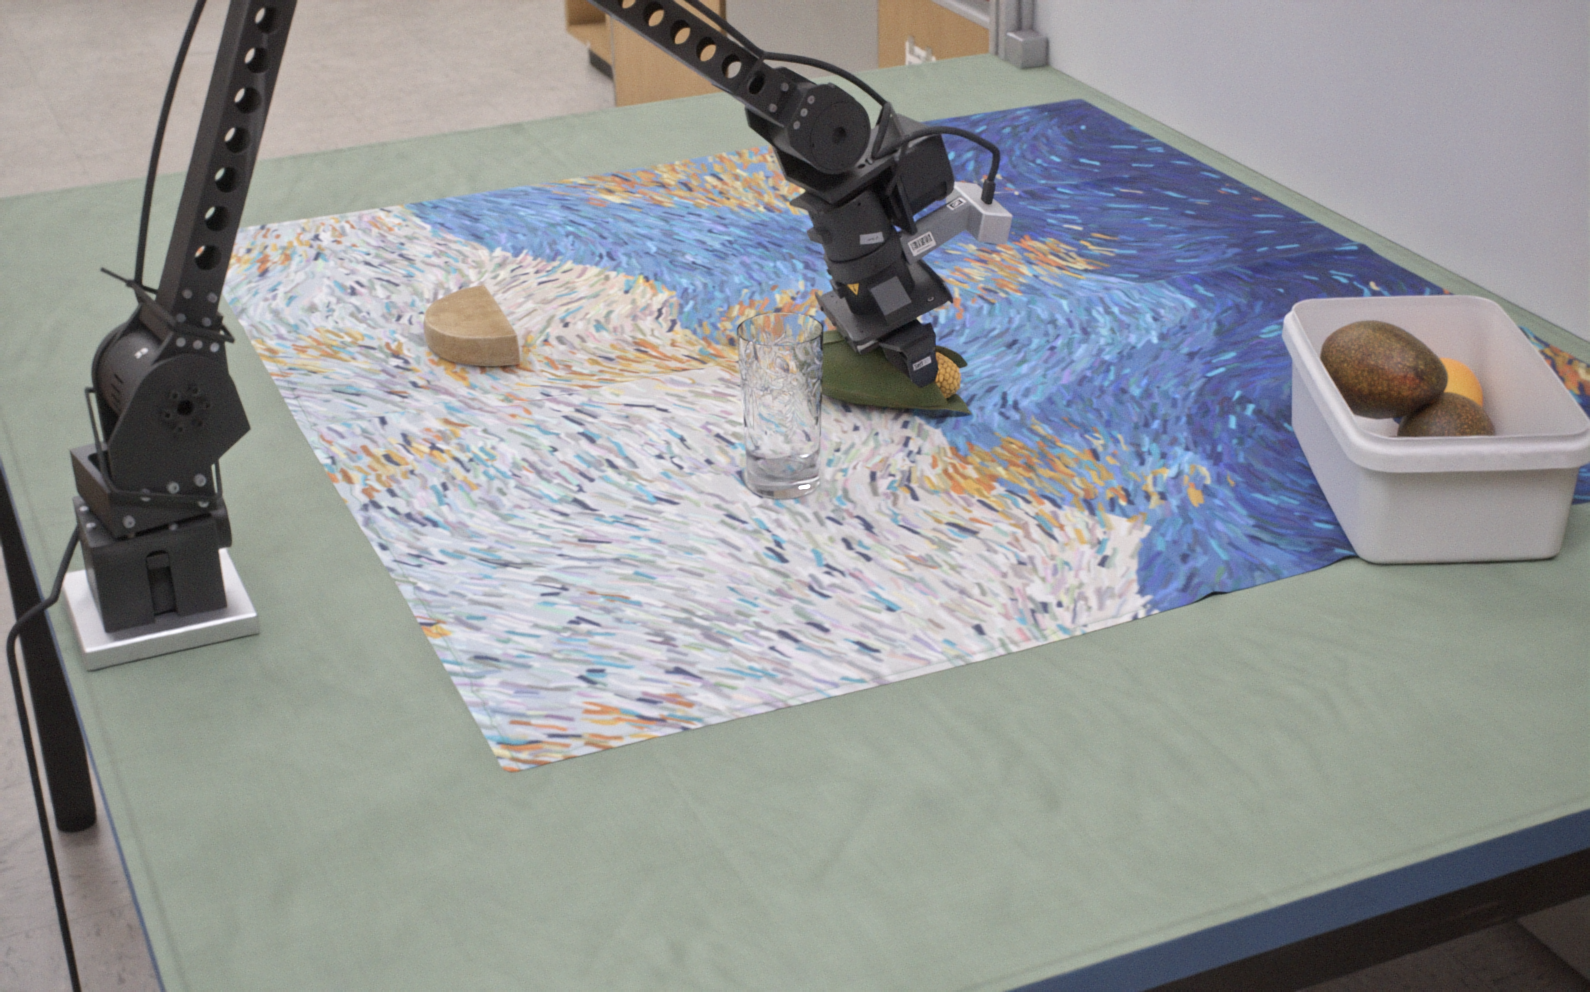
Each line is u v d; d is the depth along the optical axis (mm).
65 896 2596
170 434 1538
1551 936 2436
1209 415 1896
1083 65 2729
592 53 5489
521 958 1277
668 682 1535
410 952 1284
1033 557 1682
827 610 1618
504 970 1268
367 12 5983
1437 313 1846
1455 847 1356
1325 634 1579
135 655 1568
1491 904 1404
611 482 1803
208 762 1459
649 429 1890
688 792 1420
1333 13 2264
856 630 1592
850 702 1510
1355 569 1660
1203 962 1302
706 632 1593
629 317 2106
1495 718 1480
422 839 1380
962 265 2209
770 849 1365
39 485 1817
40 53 5686
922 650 1567
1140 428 1876
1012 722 1485
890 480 1799
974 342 2041
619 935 1294
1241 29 2414
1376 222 2267
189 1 6112
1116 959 1272
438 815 1402
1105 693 1515
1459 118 2121
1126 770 1434
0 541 2550
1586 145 1975
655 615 1615
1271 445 1844
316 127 5116
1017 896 1321
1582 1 1945
